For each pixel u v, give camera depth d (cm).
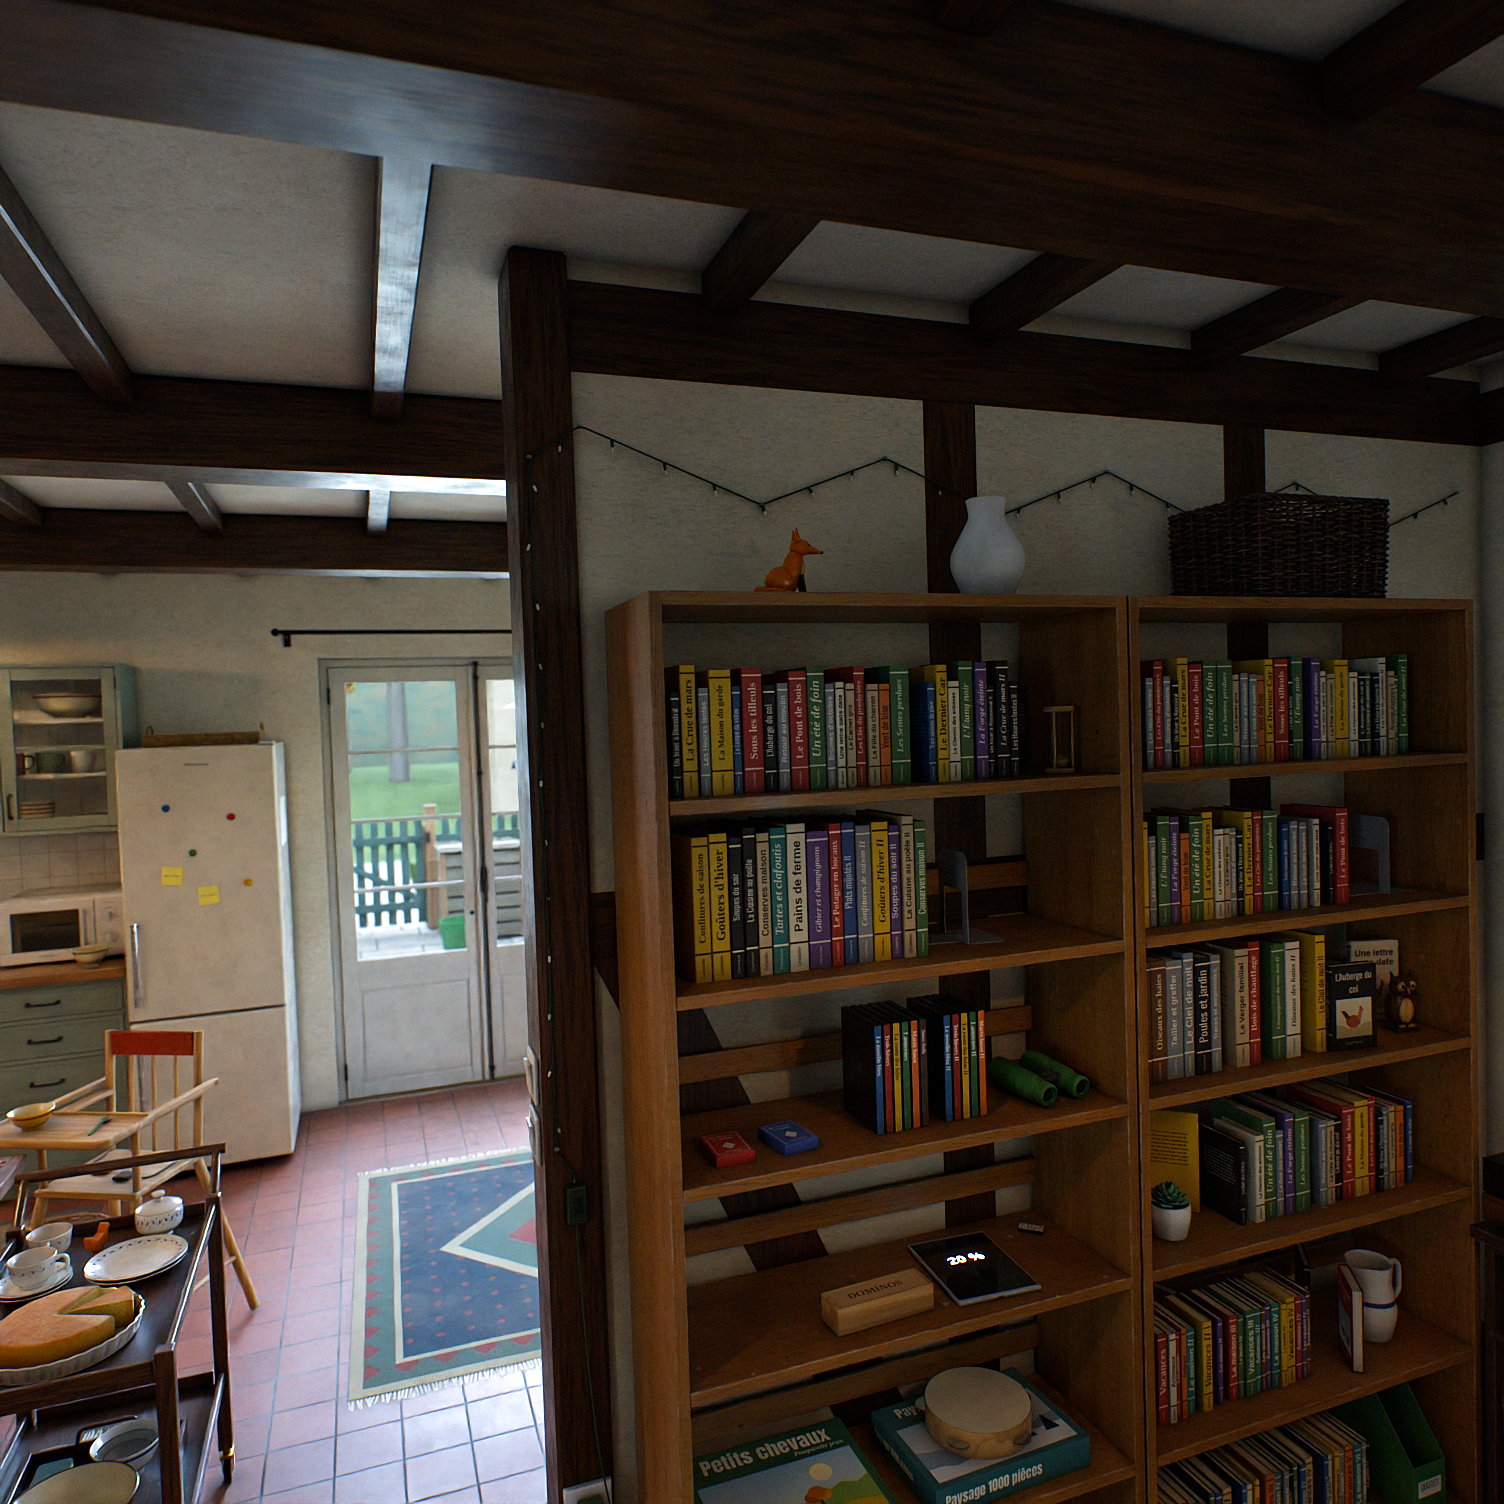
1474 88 142.5
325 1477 261.0
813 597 167.8
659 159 116.0
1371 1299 227.0
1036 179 123.2
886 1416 200.8
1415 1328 232.3
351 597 515.5
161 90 100.6
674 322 191.2
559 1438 186.3
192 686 492.1
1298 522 204.4
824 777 176.1
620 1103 190.7
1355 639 243.9
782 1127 180.9
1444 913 226.6
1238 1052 208.4
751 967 172.0
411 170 141.1
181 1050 326.1
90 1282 226.3
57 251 176.2
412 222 155.6
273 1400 291.8
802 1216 200.8
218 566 388.2
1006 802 217.9
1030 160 120.4
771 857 172.9
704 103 106.9
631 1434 192.6
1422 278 156.3
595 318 186.2
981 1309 183.7
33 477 326.5
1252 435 238.6
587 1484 187.3
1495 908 265.7
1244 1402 209.7
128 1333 202.8
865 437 205.1
